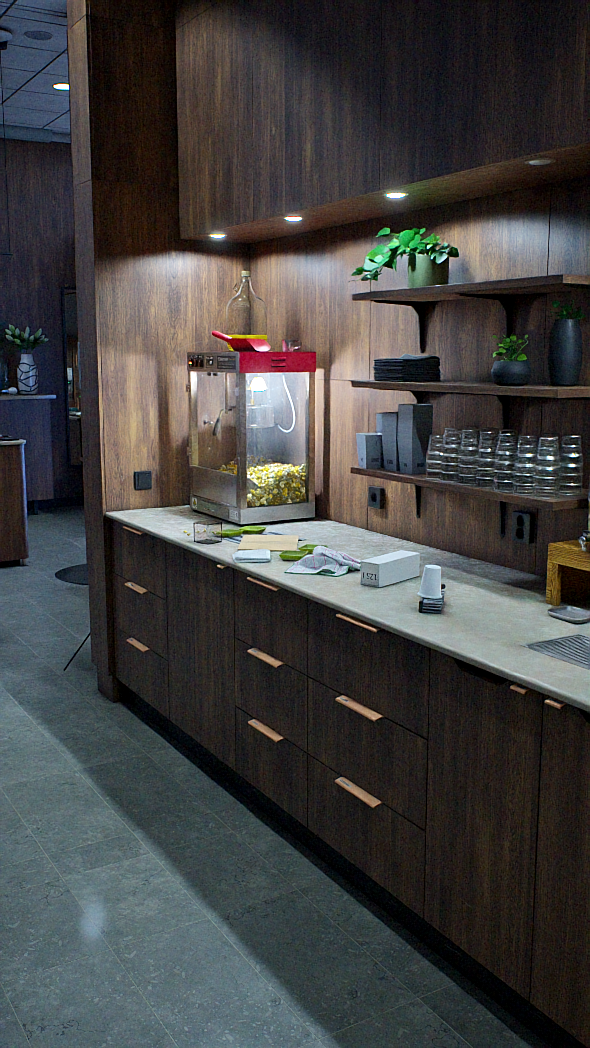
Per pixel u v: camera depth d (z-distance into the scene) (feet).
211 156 13.570
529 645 8.003
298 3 11.365
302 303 14.111
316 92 11.207
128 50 13.890
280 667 10.568
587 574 9.513
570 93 8.025
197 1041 7.773
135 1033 7.865
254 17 12.245
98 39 13.656
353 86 10.585
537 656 7.708
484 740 7.769
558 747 7.071
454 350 11.349
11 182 32.335
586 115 7.904
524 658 7.658
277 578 10.381
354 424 13.243
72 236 33.611
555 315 9.964
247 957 8.852
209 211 13.768
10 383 33.277
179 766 12.940
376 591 9.811
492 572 10.652
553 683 7.079
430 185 9.996
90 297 14.351
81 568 17.462
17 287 32.928
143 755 13.295
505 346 9.590
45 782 12.463
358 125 10.569
